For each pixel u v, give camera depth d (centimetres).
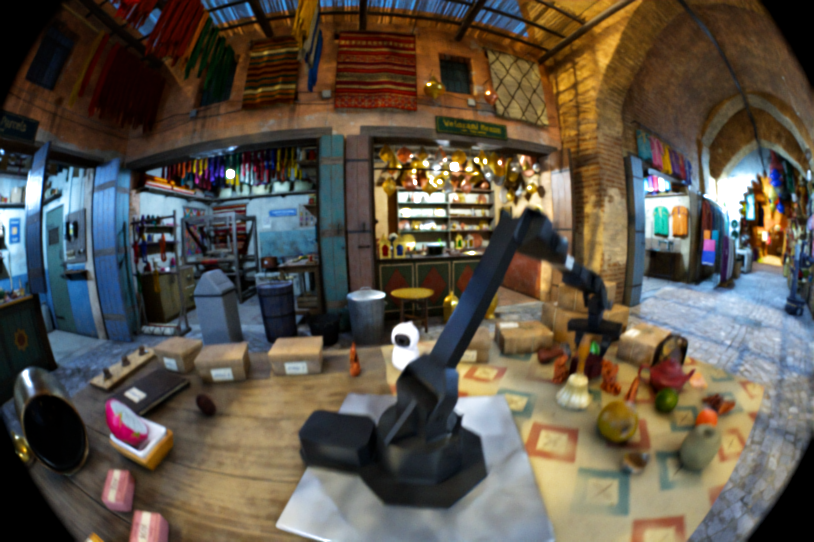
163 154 226.4
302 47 175.3
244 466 28.4
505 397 50.1
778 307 122.9
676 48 189.1
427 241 520.4
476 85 304.6
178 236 354.6
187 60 133.2
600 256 294.4
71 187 135.1
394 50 269.1
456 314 35.2
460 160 344.3
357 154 276.9
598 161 277.6
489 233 546.5
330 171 271.2
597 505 18.7
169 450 24.9
